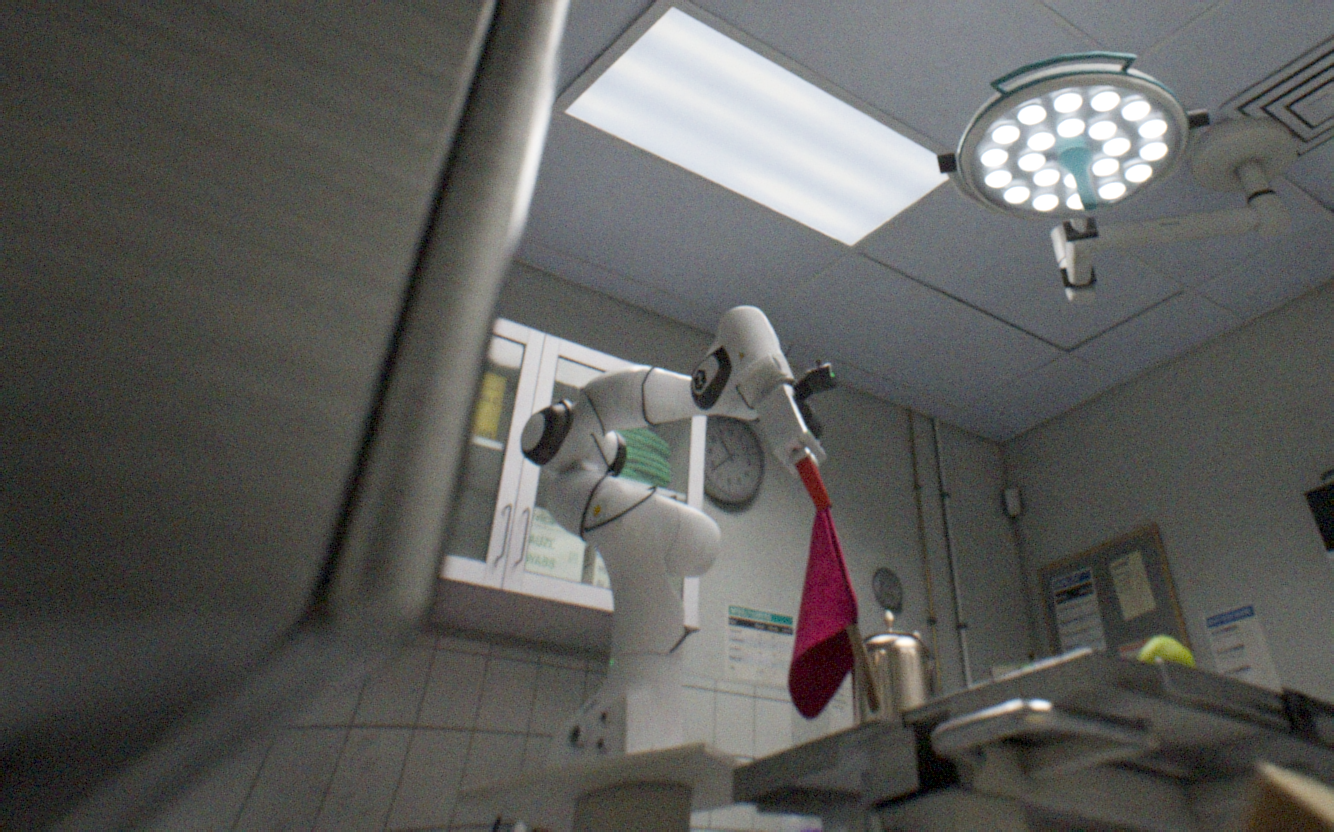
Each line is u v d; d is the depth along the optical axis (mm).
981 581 3974
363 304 186
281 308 175
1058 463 4302
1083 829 1254
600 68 2773
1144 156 2190
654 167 3091
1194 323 3948
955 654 3656
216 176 181
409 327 192
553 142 2981
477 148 226
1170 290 3783
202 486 152
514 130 237
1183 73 2937
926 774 1034
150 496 148
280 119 197
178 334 162
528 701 2580
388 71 222
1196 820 1192
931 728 1082
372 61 221
